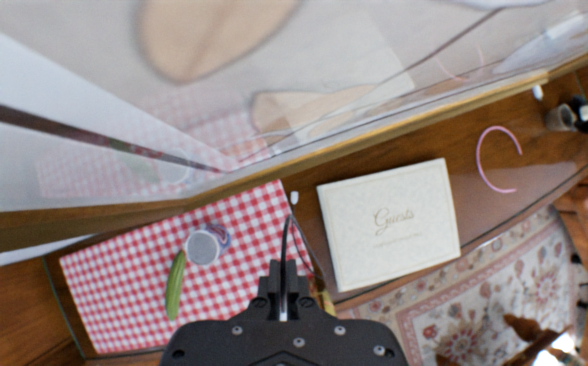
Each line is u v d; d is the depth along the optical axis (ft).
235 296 1.885
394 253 1.837
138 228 1.947
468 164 1.954
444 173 1.864
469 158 1.957
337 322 0.344
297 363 0.274
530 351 2.857
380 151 1.964
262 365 0.270
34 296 1.664
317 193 1.952
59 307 1.895
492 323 4.231
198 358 0.276
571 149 1.953
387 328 0.330
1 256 1.075
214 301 1.884
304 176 1.959
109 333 1.868
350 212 1.855
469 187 1.945
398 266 1.832
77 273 1.897
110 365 1.864
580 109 1.784
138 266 1.900
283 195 1.921
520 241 4.315
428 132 1.970
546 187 1.937
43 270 1.888
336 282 1.879
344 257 1.839
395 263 1.833
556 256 4.280
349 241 1.845
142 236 1.912
